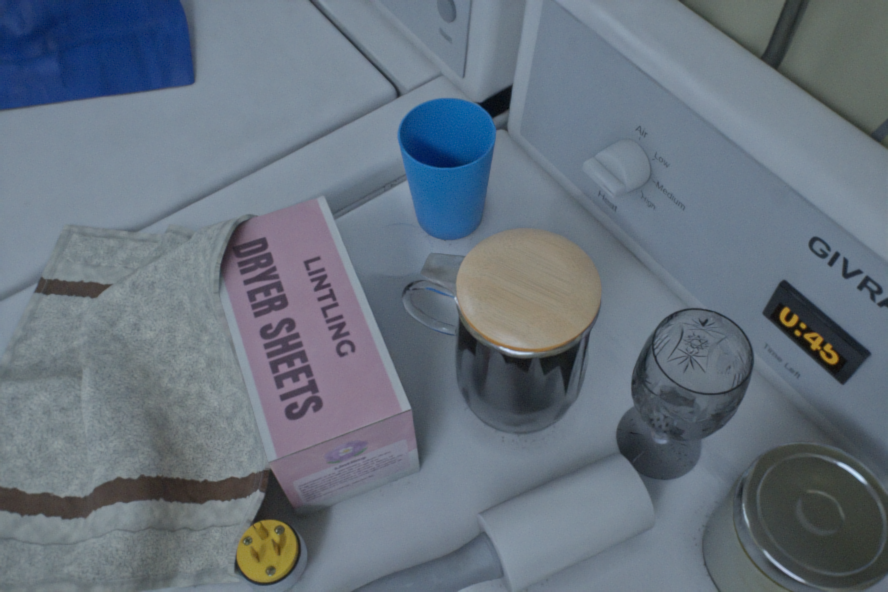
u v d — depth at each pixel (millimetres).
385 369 498
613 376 605
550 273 474
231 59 800
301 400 488
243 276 538
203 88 779
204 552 538
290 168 724
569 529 495
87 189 714
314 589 527
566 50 616
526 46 659
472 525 547
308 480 508
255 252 548
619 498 503
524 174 714
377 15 834
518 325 457
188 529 537
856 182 481
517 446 577
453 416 590
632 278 652
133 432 525
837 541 445
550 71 643
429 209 640
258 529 485
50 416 545
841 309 511
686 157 562
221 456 563
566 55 619
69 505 532
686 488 557
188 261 560
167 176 720
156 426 541
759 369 603
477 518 524
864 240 478
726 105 522
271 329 515
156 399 556
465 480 564
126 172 723
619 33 568
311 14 834
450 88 774
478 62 729
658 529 543
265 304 526
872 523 450
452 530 546
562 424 585
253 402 488
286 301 526
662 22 560
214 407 574
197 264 552
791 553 442
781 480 464
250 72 790
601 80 599
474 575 497
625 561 532
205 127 751
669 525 544
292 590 527
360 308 522
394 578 495
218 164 726
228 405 571
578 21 592
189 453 552
